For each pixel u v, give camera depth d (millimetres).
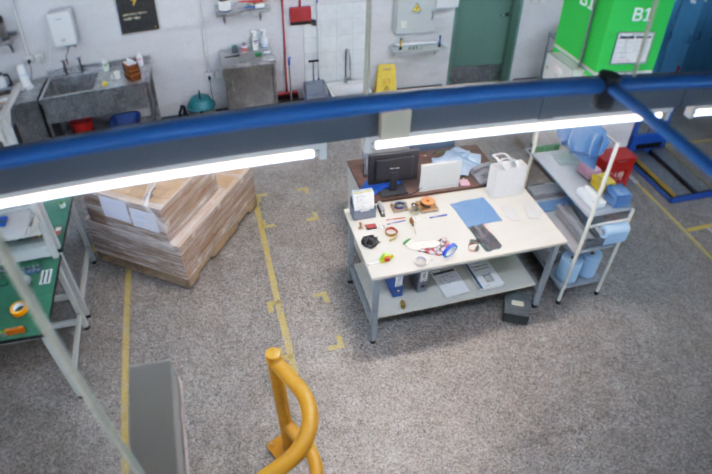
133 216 4115
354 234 3875
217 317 4260
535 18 6806
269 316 4281
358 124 1580
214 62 6128
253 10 5606
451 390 3798
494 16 6859
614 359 3992
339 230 5067
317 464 2956
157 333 4121
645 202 5510
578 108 1754
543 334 4179
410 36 6563
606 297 4478
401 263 3663
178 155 1487
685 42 6927
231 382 3813
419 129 1649
